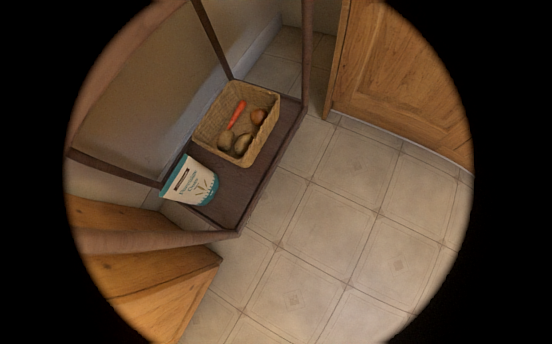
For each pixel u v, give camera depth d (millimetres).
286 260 693
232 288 691
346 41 451
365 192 720
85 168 481
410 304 566
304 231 714
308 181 770
